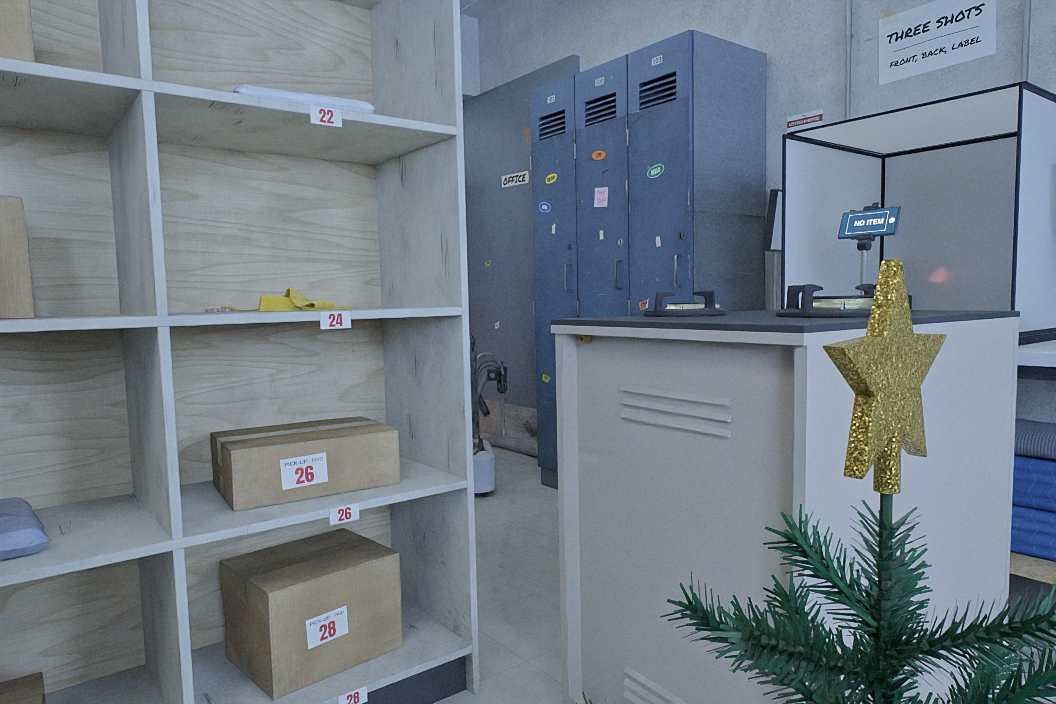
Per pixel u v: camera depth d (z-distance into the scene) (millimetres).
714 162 2621
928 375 1199
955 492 1280
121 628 1513
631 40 3359
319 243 1731
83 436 1451
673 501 1288
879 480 337
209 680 1471
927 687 1263
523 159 3861
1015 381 1396
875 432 321
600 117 2903
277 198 1663
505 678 1677
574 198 3039
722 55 2615
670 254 2641
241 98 1231
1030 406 2177
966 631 319
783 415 1083
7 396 1370
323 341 1751
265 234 1651
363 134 1474
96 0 1423
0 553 1107
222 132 1431
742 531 1163
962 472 1291
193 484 1572
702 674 1258
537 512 2963
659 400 1300
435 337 1631
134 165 1233
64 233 1412
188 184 1545
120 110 1254
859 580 361
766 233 2317
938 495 1244
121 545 1182
